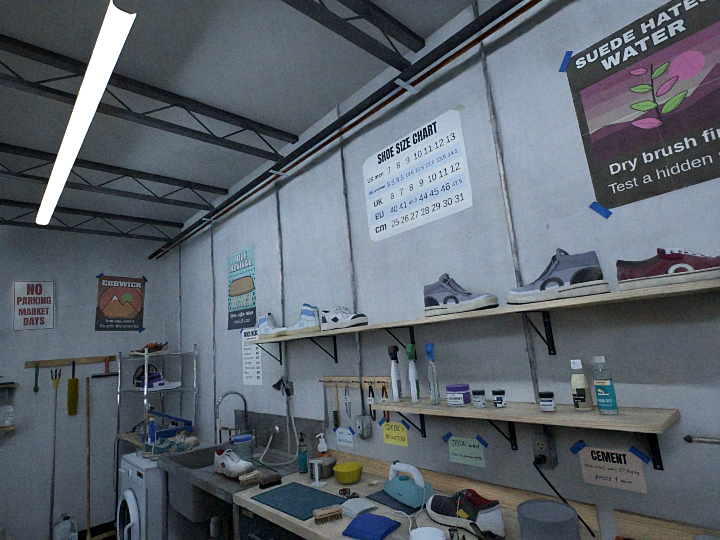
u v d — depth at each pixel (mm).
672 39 1175
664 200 1167
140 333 4190
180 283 4066
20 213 3512
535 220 1442
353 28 1533
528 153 1476
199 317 3678
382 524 1336
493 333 1535
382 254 1998
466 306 1423
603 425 1046
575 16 1383
